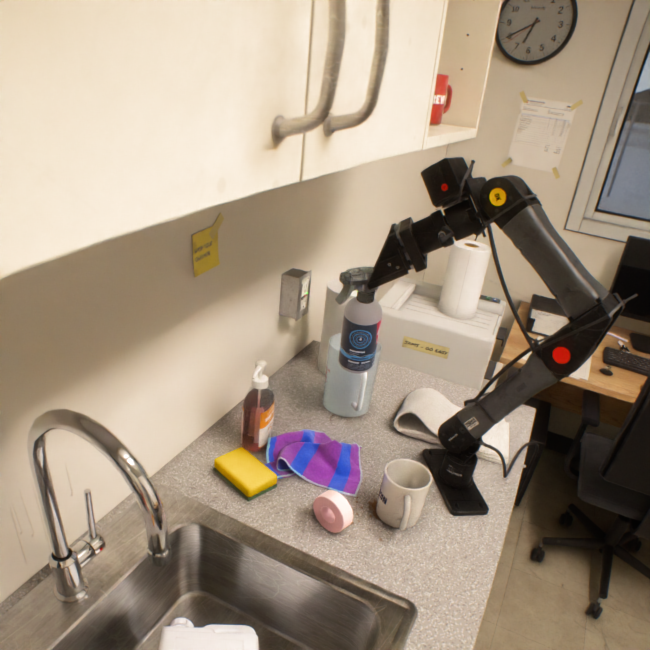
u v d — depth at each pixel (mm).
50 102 211
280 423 1160
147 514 531
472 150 2170
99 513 904
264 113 352
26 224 224
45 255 239
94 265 711
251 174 364
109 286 750
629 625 1705
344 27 314
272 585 871
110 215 265
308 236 1267
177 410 1016
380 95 519
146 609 882
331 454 1024
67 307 695
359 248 1613
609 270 2078
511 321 2422
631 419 1422
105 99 235
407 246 812
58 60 207
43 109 210
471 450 966
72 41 209
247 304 1117
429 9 567
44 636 706
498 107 2032
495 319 1638
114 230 271
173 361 951
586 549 2014
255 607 921
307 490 981
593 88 1817
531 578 1898
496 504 952
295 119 359
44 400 713
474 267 1526
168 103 271
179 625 874
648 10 1617
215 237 931
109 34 223
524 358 1849
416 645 709
